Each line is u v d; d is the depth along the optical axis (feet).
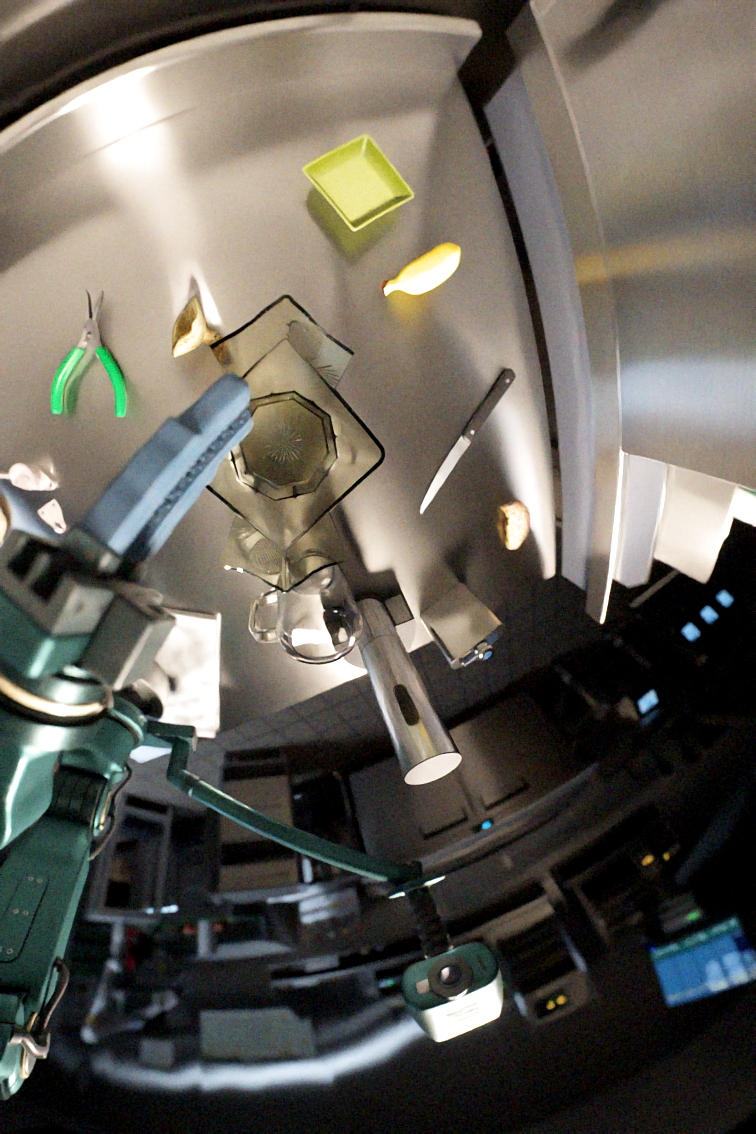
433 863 4.618
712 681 6.203
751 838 3.469
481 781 5.534
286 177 0.567
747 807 3.980
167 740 1.159
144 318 0.683
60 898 0.376
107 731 0.901
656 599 8.238
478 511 1.427
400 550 1.411
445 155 0.605
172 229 0.563
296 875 3.813
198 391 0.863
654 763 6.024
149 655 0.369
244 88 0.341
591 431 1.235
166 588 1.165
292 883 3.645
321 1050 2.974
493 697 7.484
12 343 0.536
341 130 0.504
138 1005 3.458
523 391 1.180
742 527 8.785
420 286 0.815
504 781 5.359
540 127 0.466
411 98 0.459
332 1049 2.985
